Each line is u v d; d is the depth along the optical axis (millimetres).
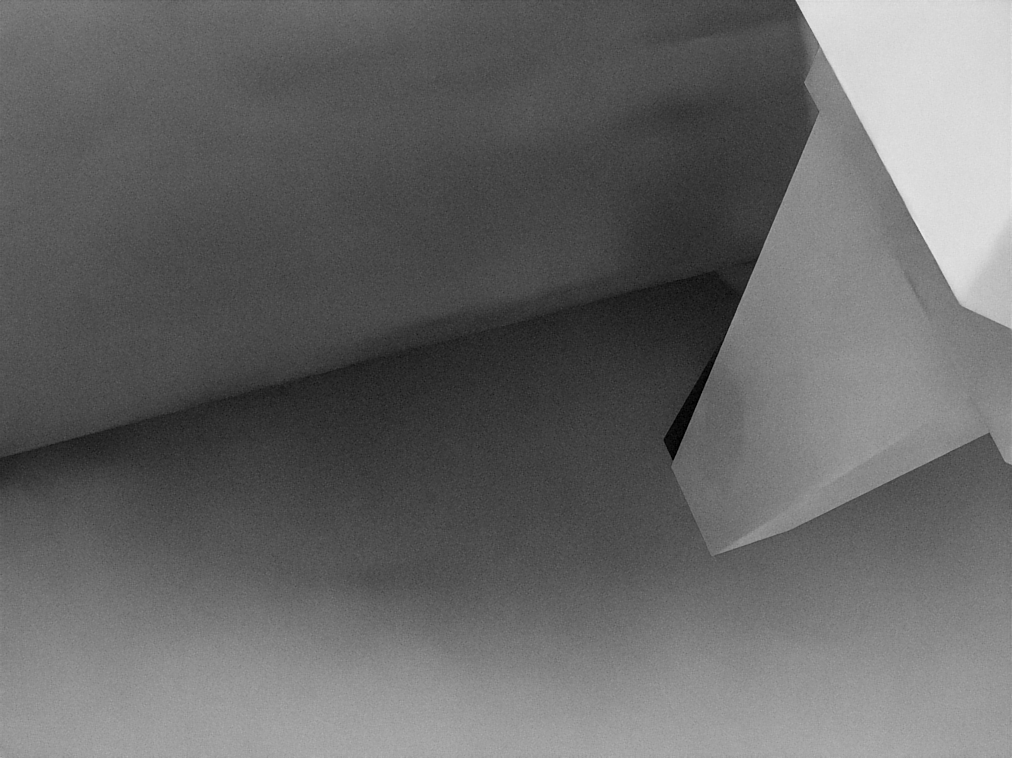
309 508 120
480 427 125
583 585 124
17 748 109
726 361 98
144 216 92
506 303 106
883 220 70
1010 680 131
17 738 109
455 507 123
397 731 116
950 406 74
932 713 128
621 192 102
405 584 120
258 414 121
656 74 100
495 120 97
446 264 100
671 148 102
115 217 92
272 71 94
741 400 98
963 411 78
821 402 87
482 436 125
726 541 108
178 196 92
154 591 115
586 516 125
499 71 97
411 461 123
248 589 117
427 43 96
